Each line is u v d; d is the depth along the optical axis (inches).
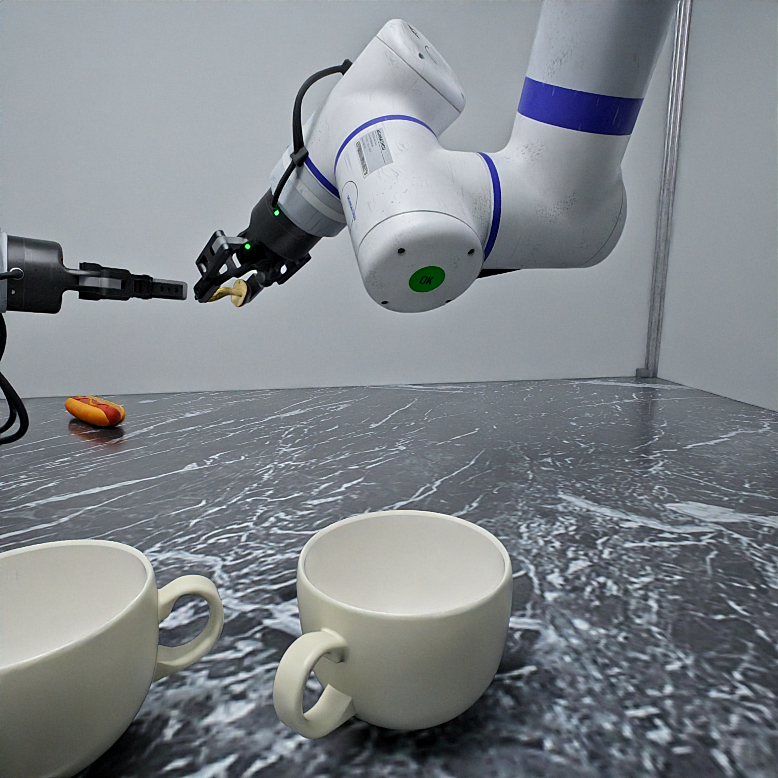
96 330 40.11
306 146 20.75
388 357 43.84
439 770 9.92
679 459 26.35
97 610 12.04
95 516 20.44
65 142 37.45
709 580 15.99
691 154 41.96
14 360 39.66
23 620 11.64
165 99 37.86
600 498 21.84
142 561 11.07
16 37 35.85
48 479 24.17
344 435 30.54
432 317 43.74
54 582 11.86
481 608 9.58
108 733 9.30
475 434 30.61
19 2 35.50
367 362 43.66
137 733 10.75
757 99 35.79
